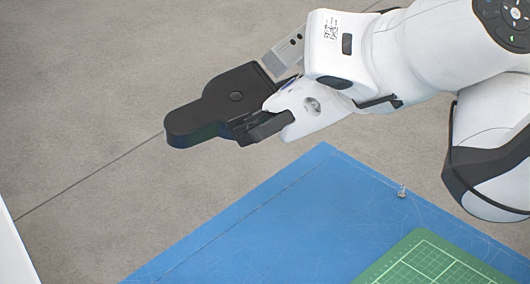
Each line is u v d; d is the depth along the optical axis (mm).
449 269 1312
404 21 934
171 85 3297
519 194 908
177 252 1319
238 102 1159
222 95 1167
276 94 1075
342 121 3194
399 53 940
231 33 3541
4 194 2874
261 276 1293
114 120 3148
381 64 955
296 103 1042
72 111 3172
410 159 3069
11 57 3375
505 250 1349
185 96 3256
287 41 1042
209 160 3024
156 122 3149
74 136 3081
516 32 881
